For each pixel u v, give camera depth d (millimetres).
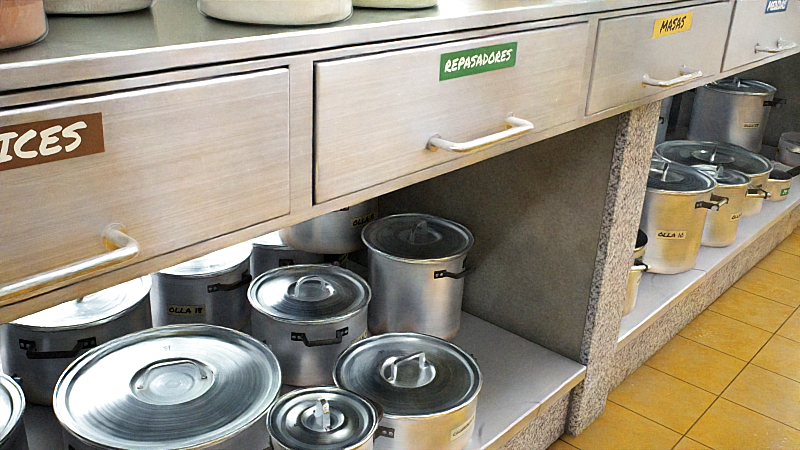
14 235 538
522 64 968
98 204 580
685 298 1992
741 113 2888
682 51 1345
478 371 1309
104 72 555
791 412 1734
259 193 699
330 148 751
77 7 684
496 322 1668
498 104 953
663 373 1853
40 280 519
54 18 677
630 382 1810
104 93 568
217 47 621
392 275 1501
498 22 905
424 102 841
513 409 1389
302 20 700
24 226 542
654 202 1875
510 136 918
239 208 686
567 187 1462
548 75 1024
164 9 761
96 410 1102
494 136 895
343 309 1415
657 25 1235
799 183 2679
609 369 1638
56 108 534
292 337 1369
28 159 529
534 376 1490
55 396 1117
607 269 1464
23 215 539
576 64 1073
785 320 2133
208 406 1121
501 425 1344
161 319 1522
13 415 1062
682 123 3327
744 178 2113
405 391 1246
